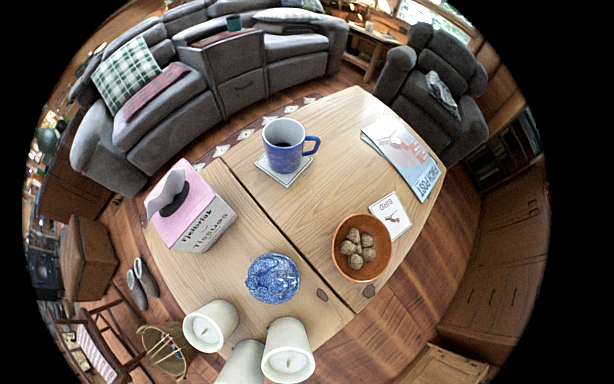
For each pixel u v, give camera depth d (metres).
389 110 0.448
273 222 0.354
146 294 0.669
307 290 0.297
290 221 0.333
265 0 0.470
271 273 0.203
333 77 1.190
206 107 0.717
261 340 0.266
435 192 0.361
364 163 0.374
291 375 0.158
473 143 0.483
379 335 0.639
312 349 0.260
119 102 0.433
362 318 0.674
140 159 0.624
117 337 0.486
